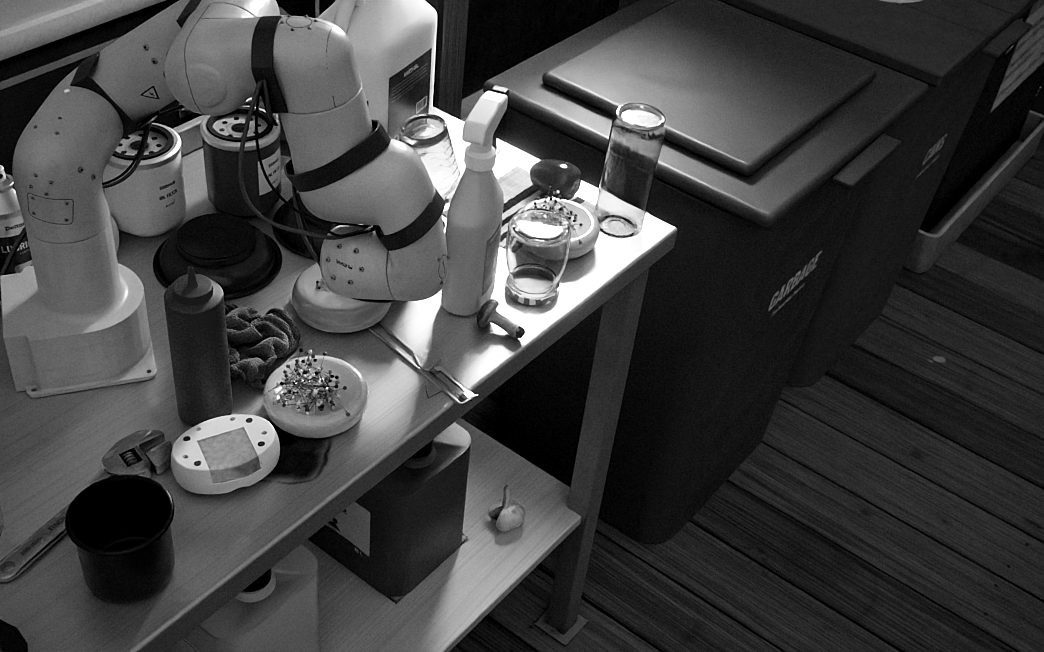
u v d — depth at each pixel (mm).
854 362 2771
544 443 2326
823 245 2097
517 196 1609
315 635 1592
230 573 1102
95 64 1197
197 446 1166
